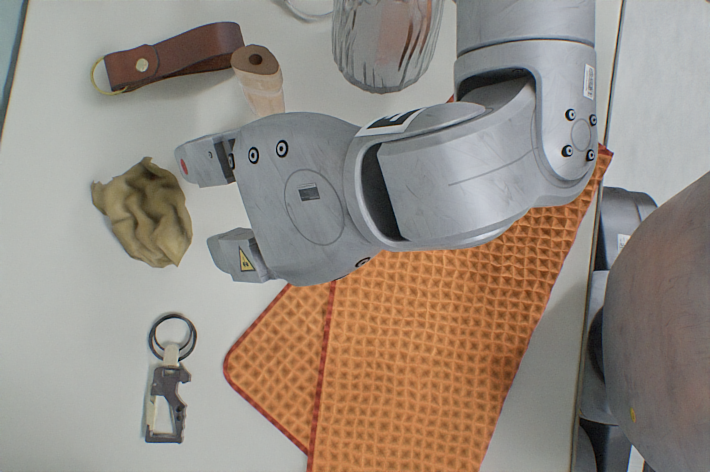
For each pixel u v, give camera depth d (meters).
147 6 0.648
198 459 0.597
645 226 0.554
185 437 0.599
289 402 0.600
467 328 0.601
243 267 0.447
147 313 0.613
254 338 0.607
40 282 0.616
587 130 0.341
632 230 0.770
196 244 0.620
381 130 0.335
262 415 0.598
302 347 0.606
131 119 0.635
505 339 0.593
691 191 0.470
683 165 1.510
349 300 0.608
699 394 0.421
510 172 0.312
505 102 0.332
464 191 0.307
